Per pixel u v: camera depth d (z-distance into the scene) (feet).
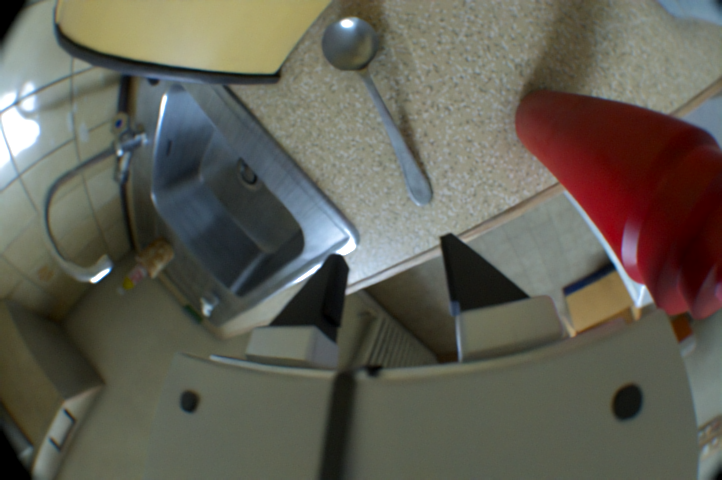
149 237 1.847
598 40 0.276
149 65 0.276
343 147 0.706
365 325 5.113
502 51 0.414
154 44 0.245
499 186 0.623
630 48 0.232
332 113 0.650
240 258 1.798
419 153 0.647
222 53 0.378
